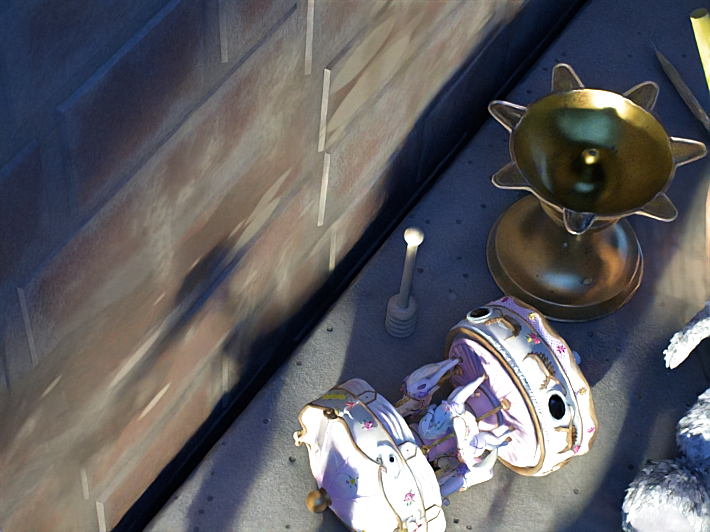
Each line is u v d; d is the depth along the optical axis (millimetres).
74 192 811
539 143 1138
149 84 821
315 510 1022
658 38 1335
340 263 1222
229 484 1093
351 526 1037
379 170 1200
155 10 795
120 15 766
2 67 705
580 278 1176
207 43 861
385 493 985
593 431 1049
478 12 1206
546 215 1173
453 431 1031
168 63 827
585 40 1330
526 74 1310
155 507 1146
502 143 1266
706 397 1045
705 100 1301
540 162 1134
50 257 827
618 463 1116
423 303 1181
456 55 1212
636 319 1182
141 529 1144
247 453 1106
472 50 1237
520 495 1099
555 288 1175
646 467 1048
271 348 1184
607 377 1154
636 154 1138
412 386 1051
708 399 1042
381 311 1175
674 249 1217
